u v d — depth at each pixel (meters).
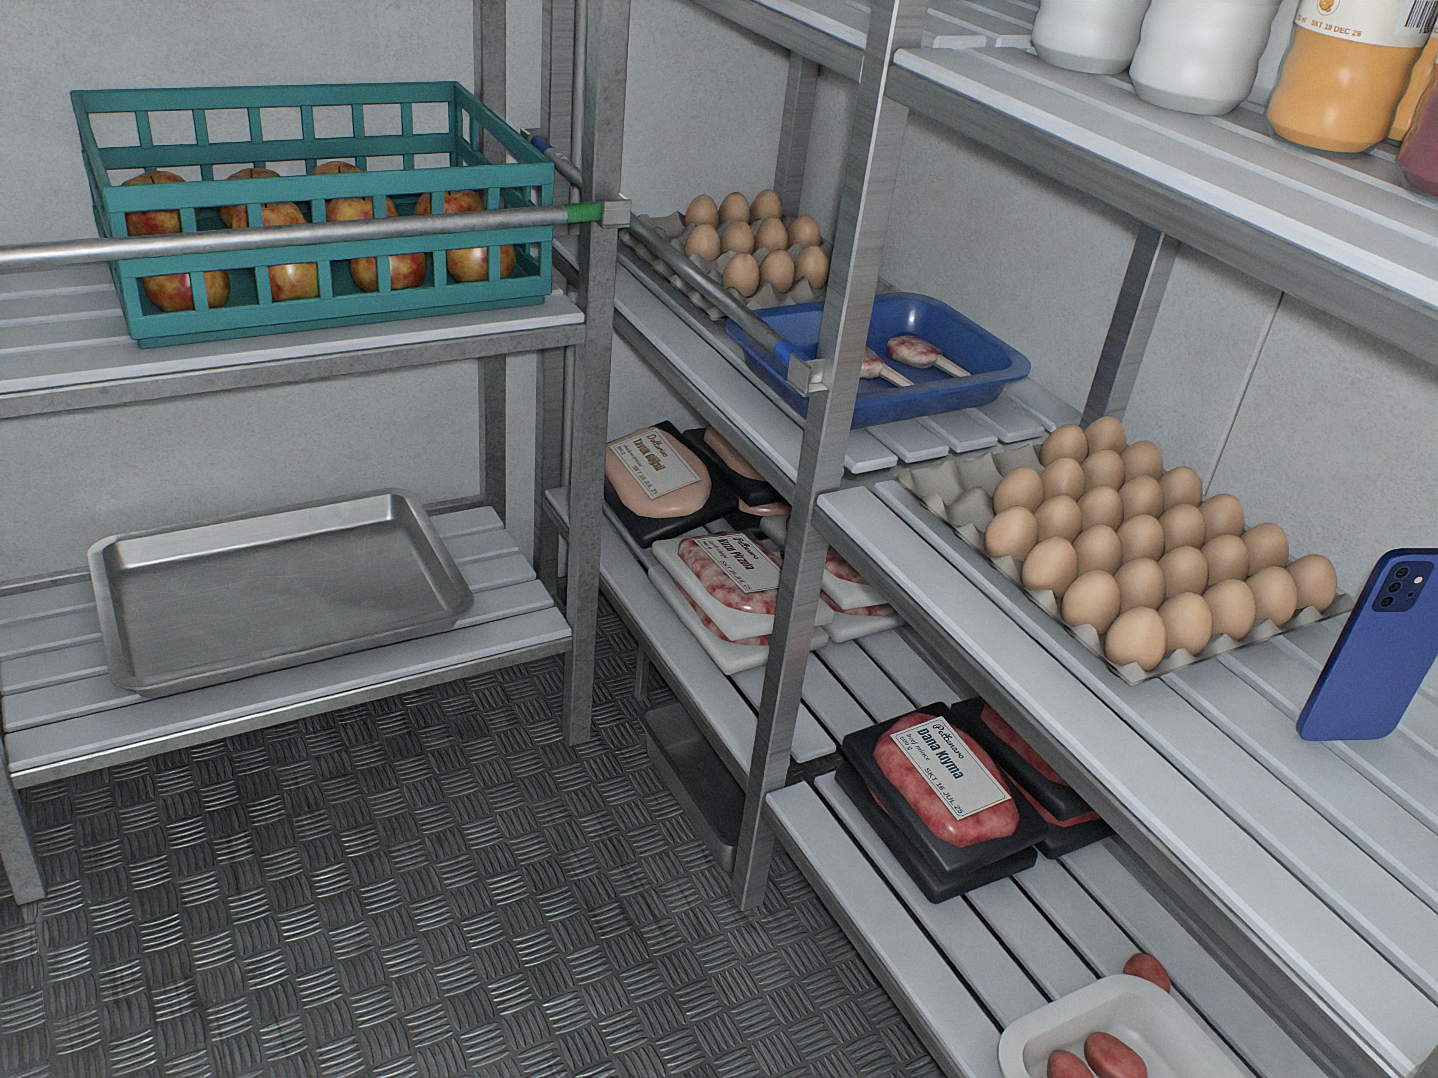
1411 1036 0.667
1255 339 1.083
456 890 1.387
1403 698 0.852
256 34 1.284
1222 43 0.758
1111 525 1.017
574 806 1.512
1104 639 0.901
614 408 1.777
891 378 1.258
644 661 1.646
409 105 1.364
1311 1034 1.110
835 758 1.631
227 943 1.299
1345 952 0.711
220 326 1.102
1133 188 0.697
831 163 1.605
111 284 1.192
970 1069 1.044
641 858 1.454
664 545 1.545
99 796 1.447
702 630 1.475
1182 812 0.793
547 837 1.466
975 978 1.122
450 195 1.291
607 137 1.150
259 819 1.443
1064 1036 1.051
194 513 1.548
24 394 1.026
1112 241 1.207
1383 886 0.757
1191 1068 1.037
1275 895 0.742
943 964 1.132
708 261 1.451
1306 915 0.731
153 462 1.486
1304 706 0.853
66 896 1.327
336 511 1.591
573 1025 1.261
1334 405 1.027
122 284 1.044
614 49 1.107
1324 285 0.604
